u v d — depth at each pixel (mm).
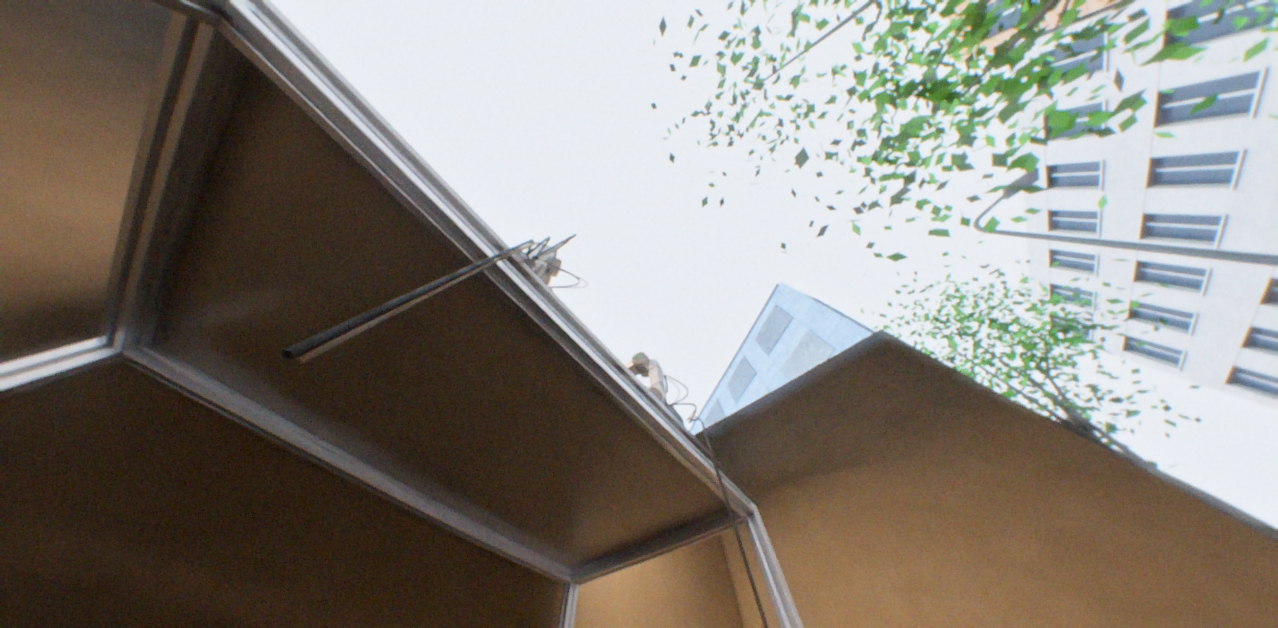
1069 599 1249
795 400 3087
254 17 300
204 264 474
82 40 834
